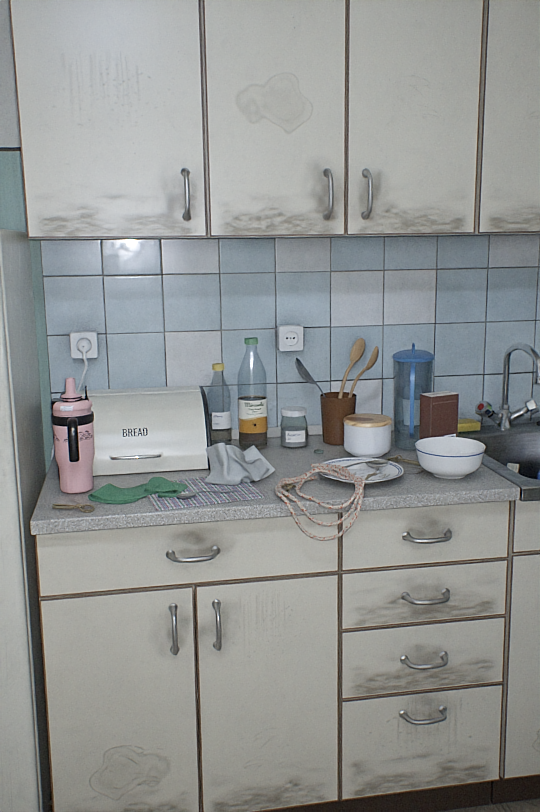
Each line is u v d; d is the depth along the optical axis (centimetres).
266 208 187.5
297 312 224.1
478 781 197.9
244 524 174.8
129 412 197.7
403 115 189.1
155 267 215.0
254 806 188.2
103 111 177.4
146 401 201.5
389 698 189.2
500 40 189.9
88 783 179.7
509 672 193.7
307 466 199.1
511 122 194.0
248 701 182.9
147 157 180.8
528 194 198.2
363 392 231.9
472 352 235.6
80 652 173.6
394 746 191.9
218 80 180.4
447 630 188.6
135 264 213.9
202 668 179.4
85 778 179.3
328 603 181.9
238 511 169.7
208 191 184.6
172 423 197.2
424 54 187.4
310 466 199.1
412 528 182.1
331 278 224.0
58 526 163.5
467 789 203.8
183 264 216.1
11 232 173.8
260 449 215.9
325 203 189.8
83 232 181.4
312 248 221.4
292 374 227.1
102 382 218.2
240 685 181.8
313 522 177.5
